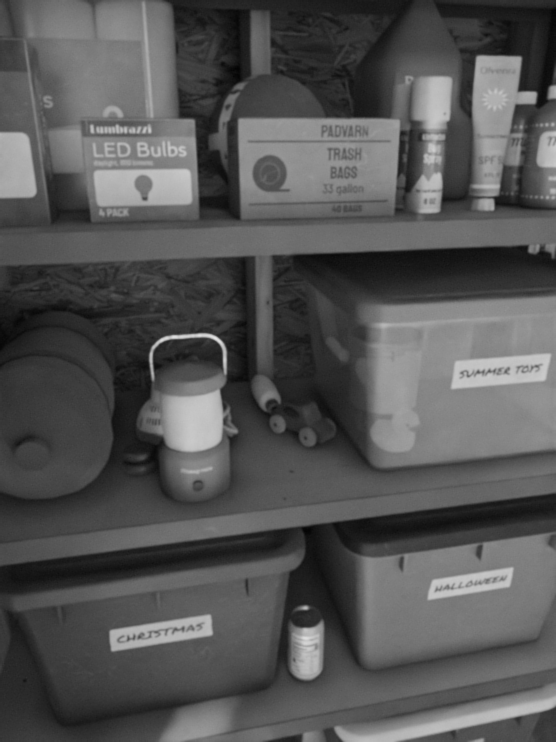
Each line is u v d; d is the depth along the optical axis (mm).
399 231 714
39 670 904
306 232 691
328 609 1208
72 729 960
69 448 799
